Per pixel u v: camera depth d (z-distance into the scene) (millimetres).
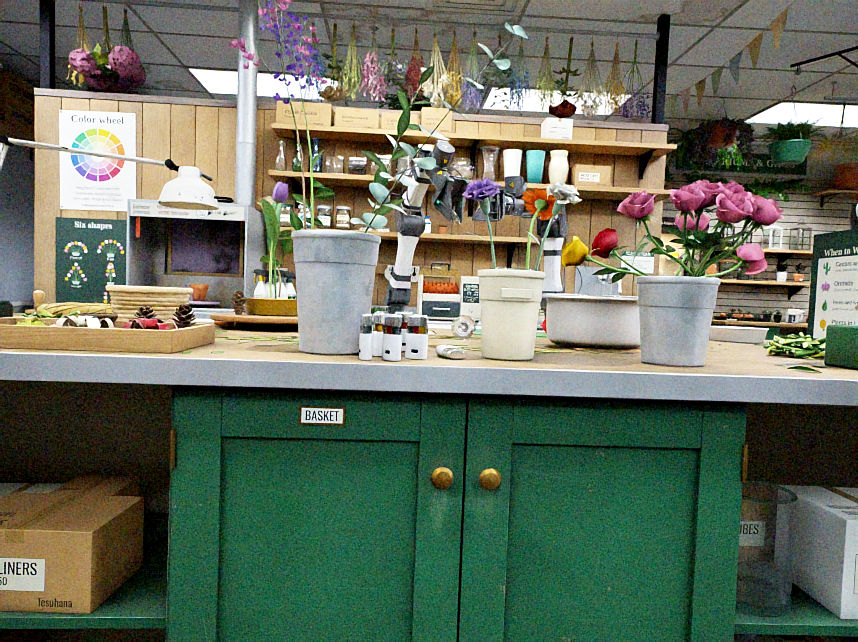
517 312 995
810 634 1018
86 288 3556
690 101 5201
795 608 1070
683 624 980
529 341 1012
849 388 932
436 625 951
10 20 4148
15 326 905
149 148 3539
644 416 953
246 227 3127
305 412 922
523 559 961
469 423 938
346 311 982
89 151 1628
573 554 965
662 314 1015
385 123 3427
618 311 1267
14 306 5471
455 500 943
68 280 3549
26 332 906
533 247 3687
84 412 1382
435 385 898
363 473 941
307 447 935
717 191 969
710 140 5071
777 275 6370
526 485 956
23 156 5537
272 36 4200
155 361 874
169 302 1289
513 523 958
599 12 3677
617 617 974
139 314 1074
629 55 4290
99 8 3901
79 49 3380
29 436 1378
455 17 3808
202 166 3561
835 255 4359
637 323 1287
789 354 1305
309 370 887
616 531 967
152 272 3393
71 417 1381
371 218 1001
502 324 1000
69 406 1379
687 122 5791
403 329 1086
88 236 3543
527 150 3657
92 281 3556
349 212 3618
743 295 6526
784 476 1477
